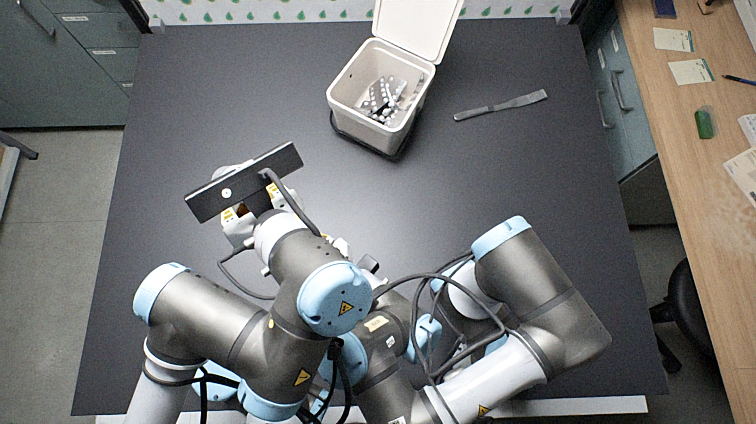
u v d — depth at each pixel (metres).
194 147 0.989
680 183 1.019
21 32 1.339
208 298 0.381
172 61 1.071
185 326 0.371
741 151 1.049
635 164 1.194
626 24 1.193
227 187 0.420
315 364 0.370
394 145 0.921
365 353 0.443
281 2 1.052
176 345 0.377
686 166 1.035
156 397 0.395
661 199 1.438
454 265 0.749
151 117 1.015
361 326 0.469
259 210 0.449
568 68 1.070
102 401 0.805
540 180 0.965
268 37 1.098
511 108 1.030
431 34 0.857
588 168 0.976
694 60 1.141
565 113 1.026
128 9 1.022
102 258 0.898
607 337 0.439
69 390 1.593
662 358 1.644
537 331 0.450
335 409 0.805
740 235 0.976
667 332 1.677
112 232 0.918
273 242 0.396
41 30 1.333
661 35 1.169
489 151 0.990
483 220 0.932
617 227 0.928
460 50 1.087
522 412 0.805
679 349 1.655
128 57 1.461
